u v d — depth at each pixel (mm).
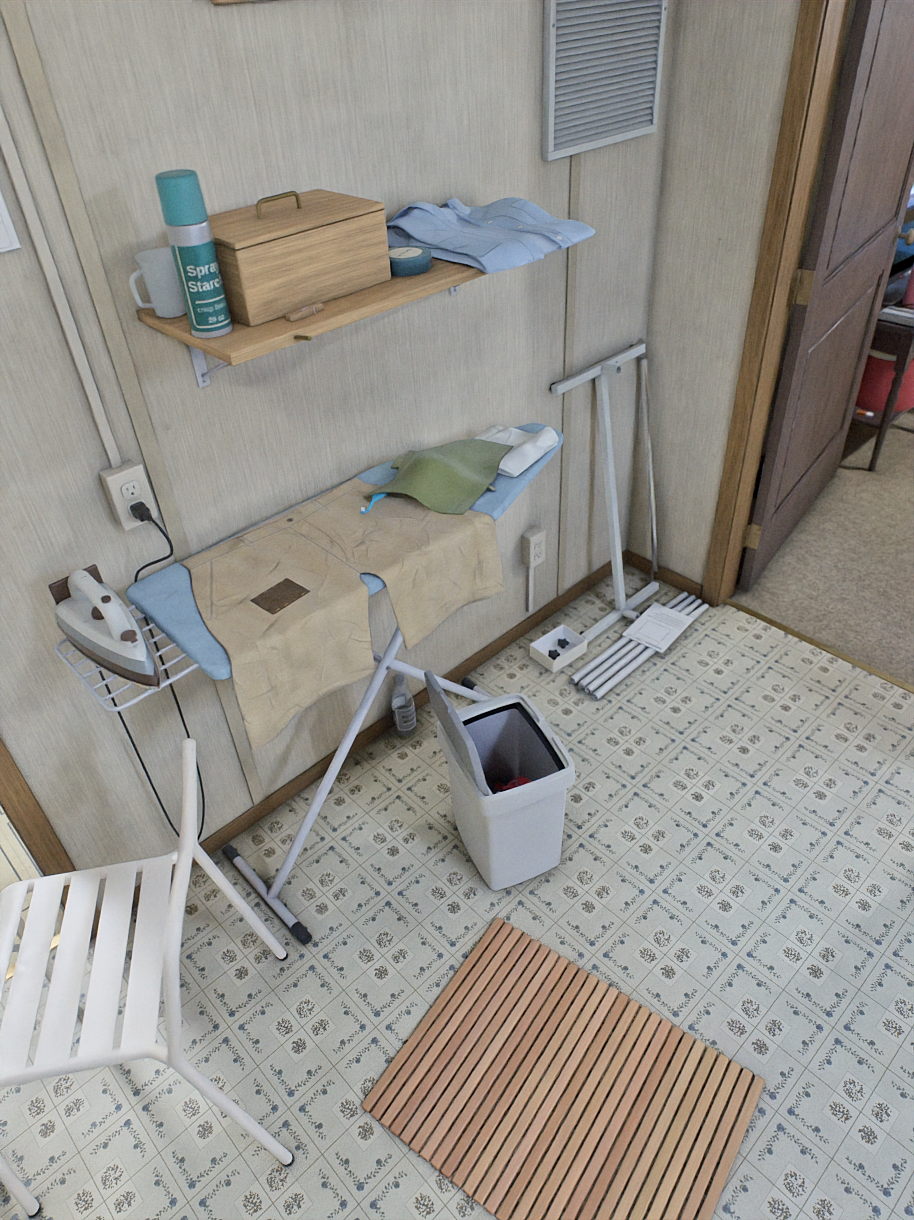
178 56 1323
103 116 1286
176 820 2041
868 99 2095
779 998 1809
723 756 2342
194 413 1608
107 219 1352
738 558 2800
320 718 2255
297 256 1350
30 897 2101
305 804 2286
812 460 3037
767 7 1900
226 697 1974
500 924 1967
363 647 1622
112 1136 1663
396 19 1551
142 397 1515
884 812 2169
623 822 2186
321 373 1774
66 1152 1645
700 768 2313
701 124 2133
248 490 1772
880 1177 1543
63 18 1198
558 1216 1514
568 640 2756
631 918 1973
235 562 1661
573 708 2517
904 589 2879
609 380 2520
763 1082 1670
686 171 2219
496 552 1801
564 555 2756
